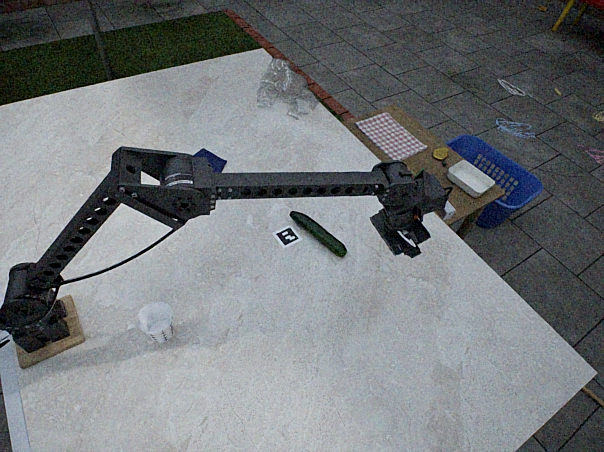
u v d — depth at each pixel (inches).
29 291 26.69
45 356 31.44
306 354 33.99
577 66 147.54
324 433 30.11
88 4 76.35
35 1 140.30
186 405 30.56
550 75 140.65
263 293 37.43
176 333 34.20
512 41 156.35
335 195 27.44
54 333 31.31
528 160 107.54
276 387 32.01
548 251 87.18
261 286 37.89
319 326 35.75
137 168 22.59
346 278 39.27
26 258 37.64
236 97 57.63
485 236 88.34
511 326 37.33
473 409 32.13
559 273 83.42
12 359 31.68
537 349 36.01
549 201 97.61
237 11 152.14
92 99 54.57
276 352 33.88
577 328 75.20
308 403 31.42
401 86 126.56
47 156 46.71
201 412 30.33
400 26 155.91
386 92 123.44
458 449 30.11
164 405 30.42
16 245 38.47
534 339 36.64
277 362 33.33
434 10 169.55
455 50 146.67
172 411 30.20
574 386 34.02
